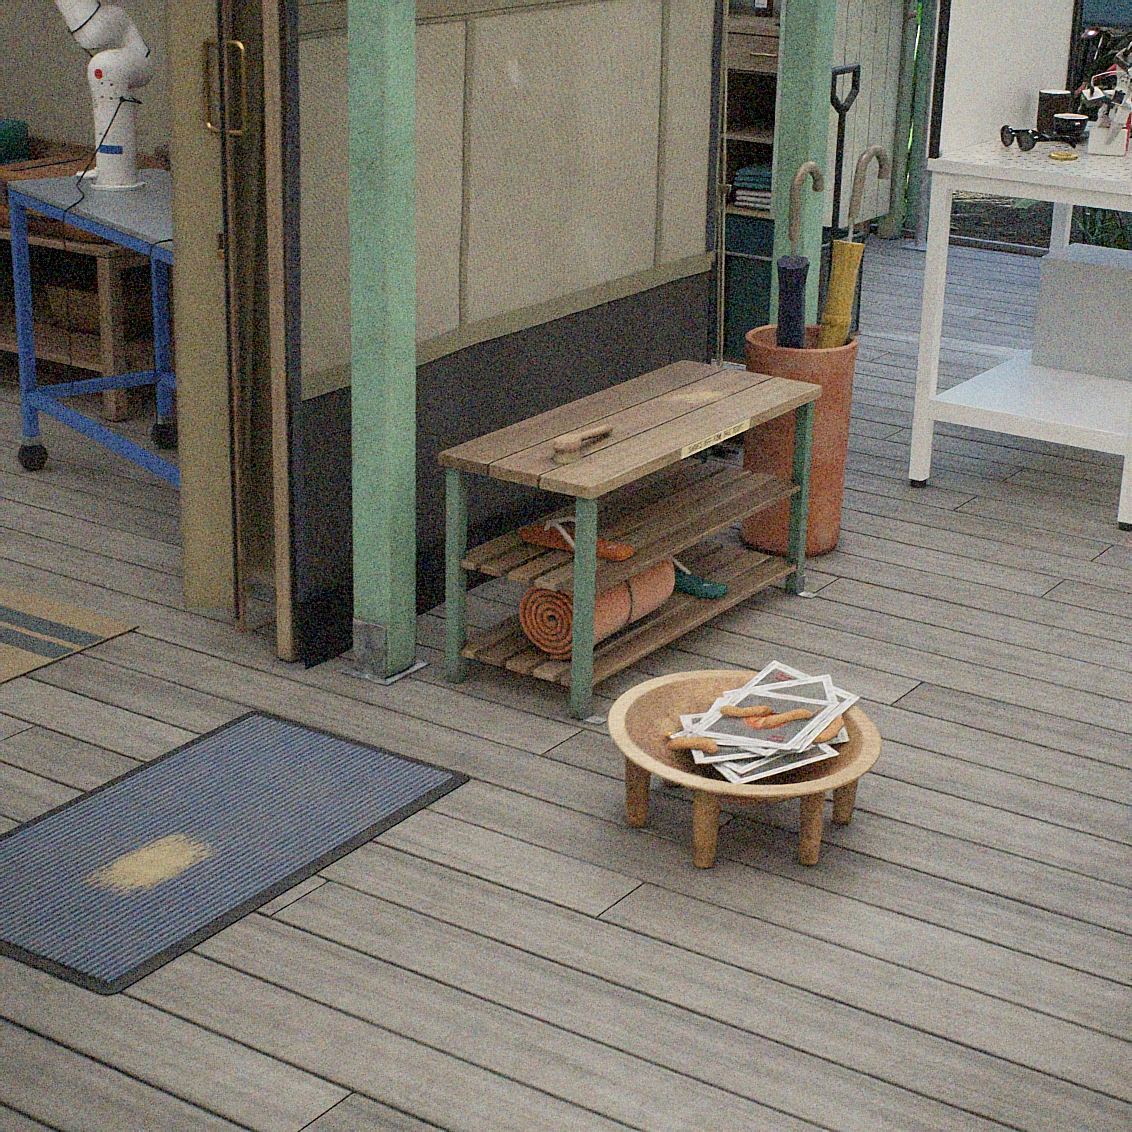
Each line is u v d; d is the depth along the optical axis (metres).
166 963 3.238
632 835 3.665
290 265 4.054
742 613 4.644
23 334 5.333
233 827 3.643
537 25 4.545
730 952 3.308
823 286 5.813
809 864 3.573
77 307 6.141
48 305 6.483
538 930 3.358
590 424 4.305
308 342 4.146
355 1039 3.059
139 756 3.911
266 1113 2.886
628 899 3.457
